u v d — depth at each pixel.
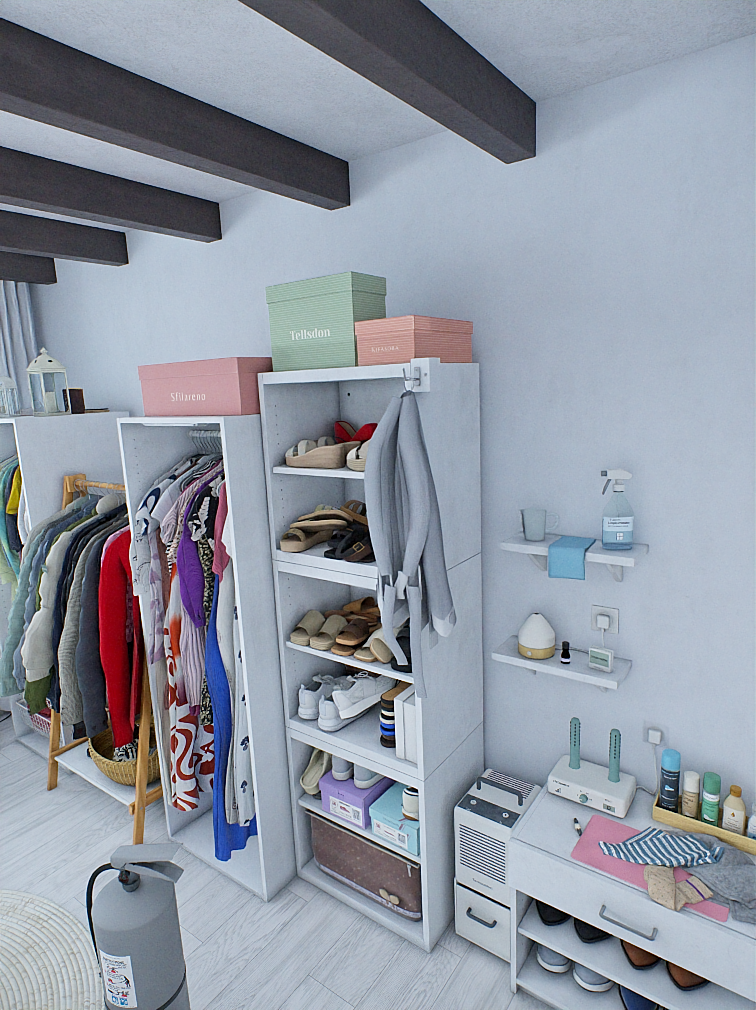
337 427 2.276
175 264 2.860
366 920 2.184
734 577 1.720
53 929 2.195
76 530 2.626
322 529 2.109
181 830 2.649
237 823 2.410
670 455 1.760
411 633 1.688
